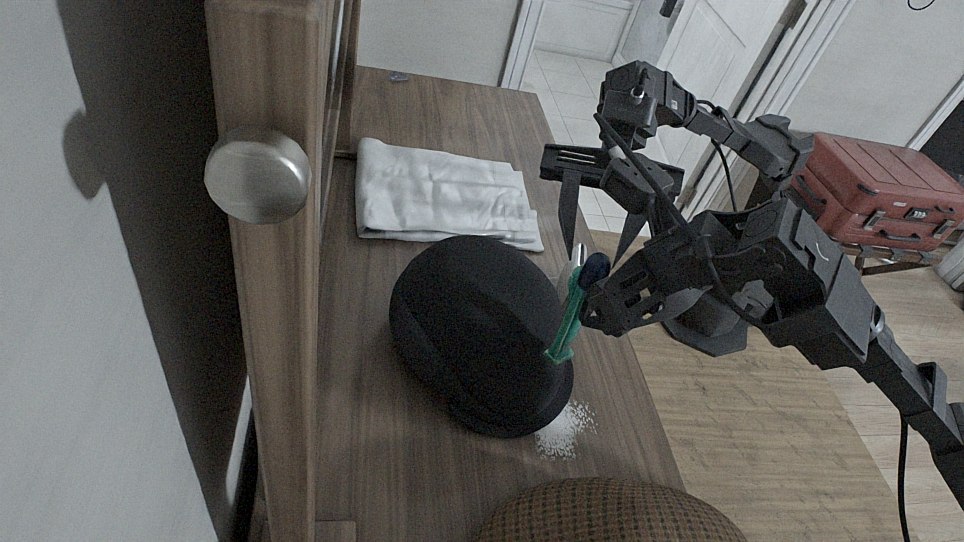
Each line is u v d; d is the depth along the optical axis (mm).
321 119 207
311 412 309
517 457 630
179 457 343
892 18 1763
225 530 507
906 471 1877
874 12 1742
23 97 155
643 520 480
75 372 199
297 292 236
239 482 568
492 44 1687
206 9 155
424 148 1044
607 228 2506
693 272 425
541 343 648
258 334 252
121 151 225
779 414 984
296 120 179
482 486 596
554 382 670
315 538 507
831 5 1703
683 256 418
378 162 947
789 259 379
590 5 3689
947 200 1772
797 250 378
